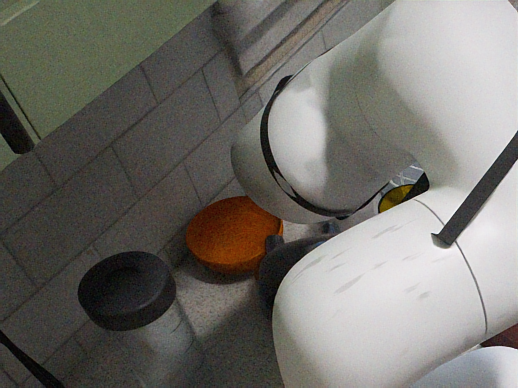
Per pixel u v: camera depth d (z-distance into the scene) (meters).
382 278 0.346
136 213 0.943
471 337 0.373
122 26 0.449
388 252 0.351
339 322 0.343
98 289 0.758
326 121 0.454
